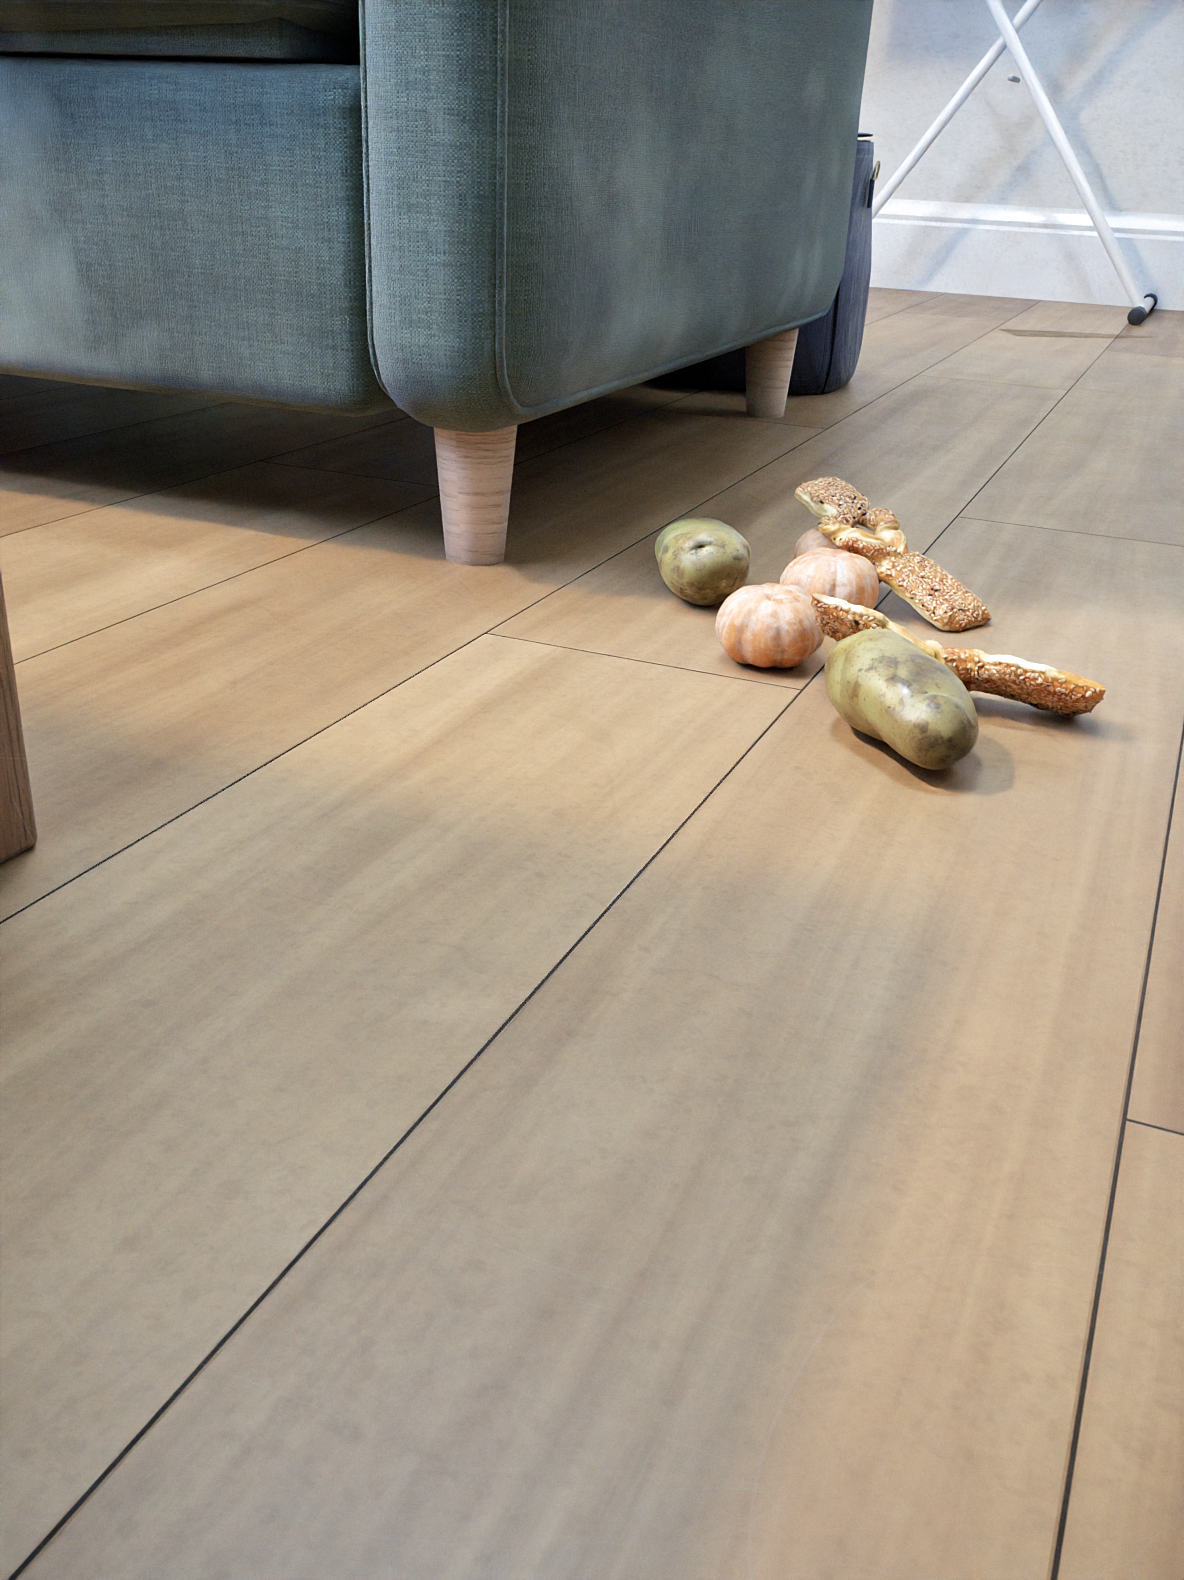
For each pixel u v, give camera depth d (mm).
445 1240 374
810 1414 327
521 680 758
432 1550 292
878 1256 375
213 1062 441
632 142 920
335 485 1151
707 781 648
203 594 874
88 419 1360
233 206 885
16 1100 420
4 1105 418
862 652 683
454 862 567
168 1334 342
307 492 1125
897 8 2785
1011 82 2754
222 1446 313
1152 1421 329
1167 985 503
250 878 549
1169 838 613
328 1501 302
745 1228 383
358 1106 424
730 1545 296
